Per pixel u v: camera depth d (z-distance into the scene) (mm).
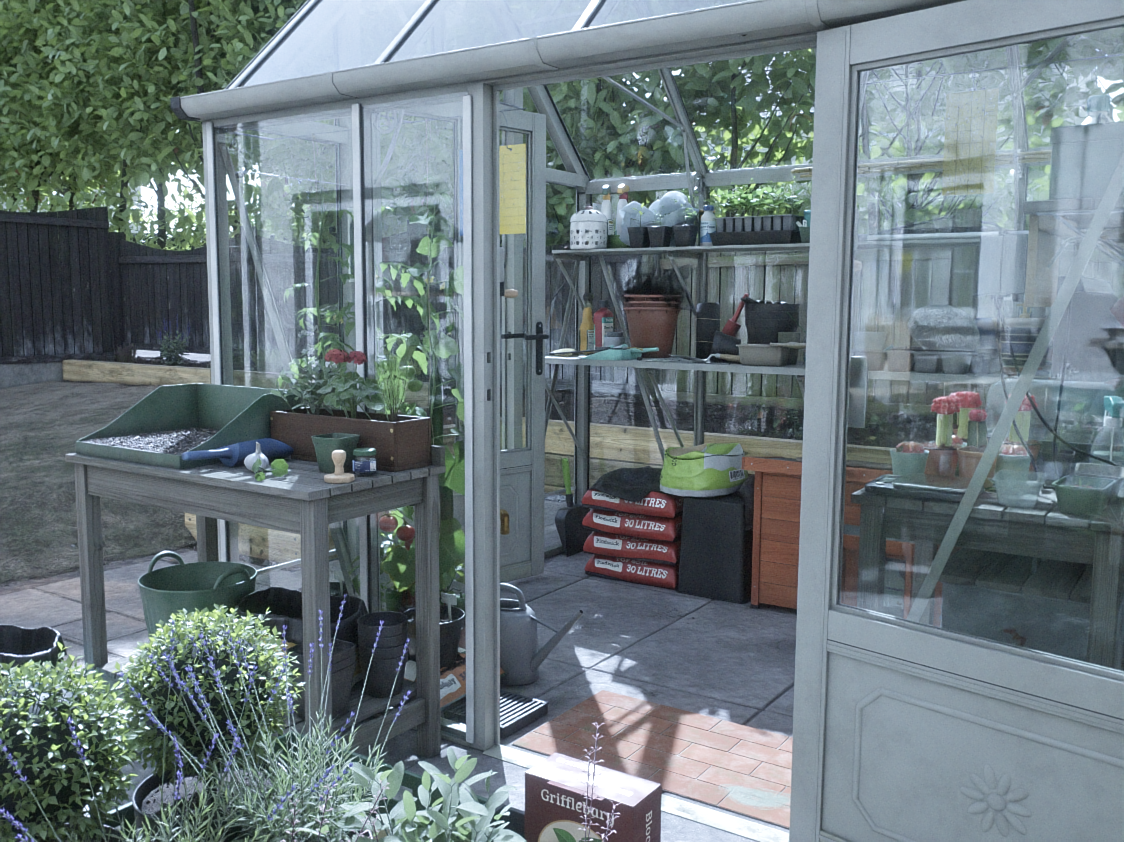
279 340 3112
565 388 7222
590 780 1195
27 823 1042
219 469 2564
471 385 2636
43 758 1051
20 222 9281
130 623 4137
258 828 1145
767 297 6341
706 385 6631
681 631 3760
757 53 2175
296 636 2613
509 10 4285
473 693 2737
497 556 2705
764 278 6348
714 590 4176
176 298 9605
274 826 1165
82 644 3897
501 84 2549
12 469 6181
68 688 1112
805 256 6158
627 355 4368
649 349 4338
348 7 3495
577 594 4230
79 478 2806
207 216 3170
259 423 2757
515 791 2525
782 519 3952
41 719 1067
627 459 6021
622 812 1142
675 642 3638
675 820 2388
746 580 4135
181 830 1035
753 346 3982
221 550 3280
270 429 2790
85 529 2814
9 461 6421
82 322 9867
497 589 2716
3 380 9261
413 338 2995
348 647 2556
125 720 1184
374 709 2579
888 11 1920
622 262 6892
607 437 6084
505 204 2820
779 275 6284
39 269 9469
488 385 2639
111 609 4327
